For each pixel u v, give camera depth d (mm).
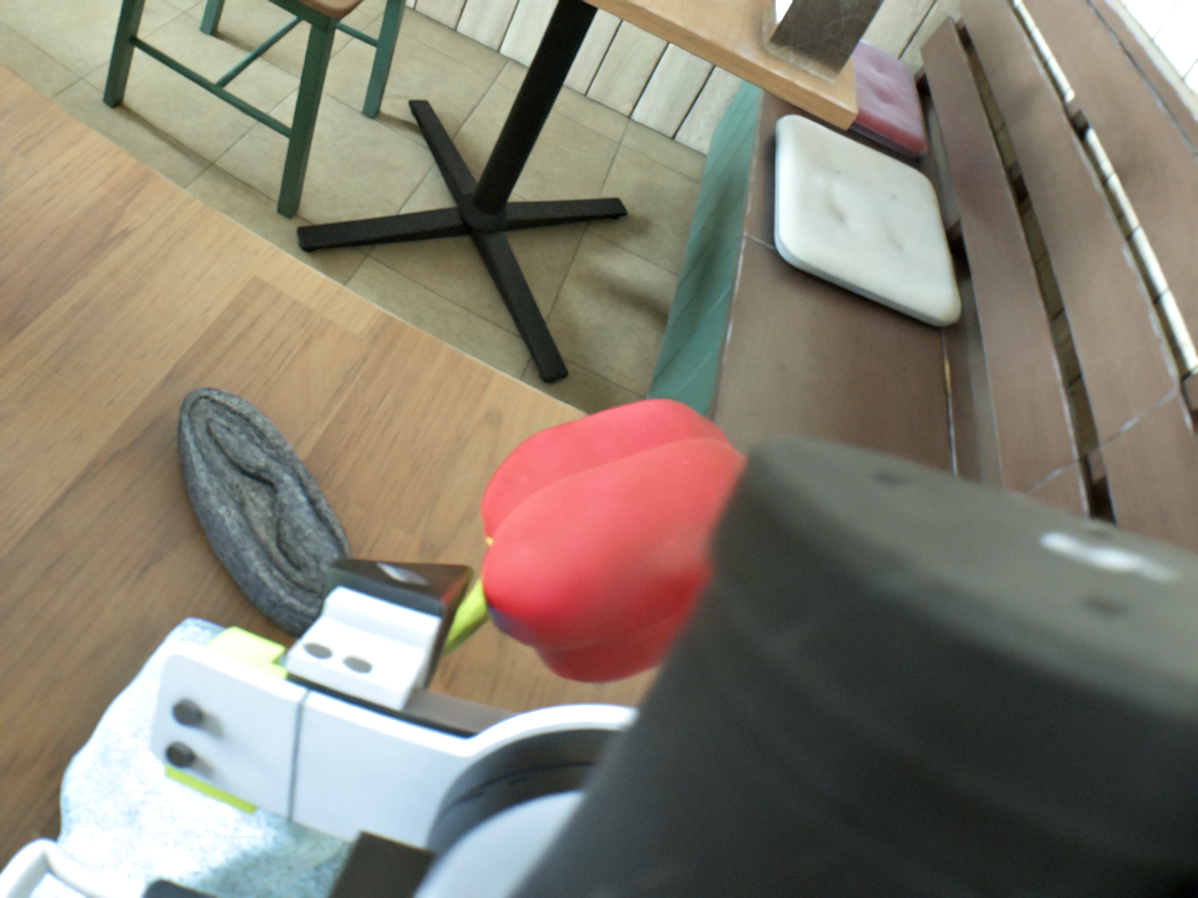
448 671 274
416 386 398
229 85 1644
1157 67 819
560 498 184
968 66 1402
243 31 1809
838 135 1290
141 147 1418
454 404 396
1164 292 700
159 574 272
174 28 1734
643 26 865
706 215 1516
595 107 2009
